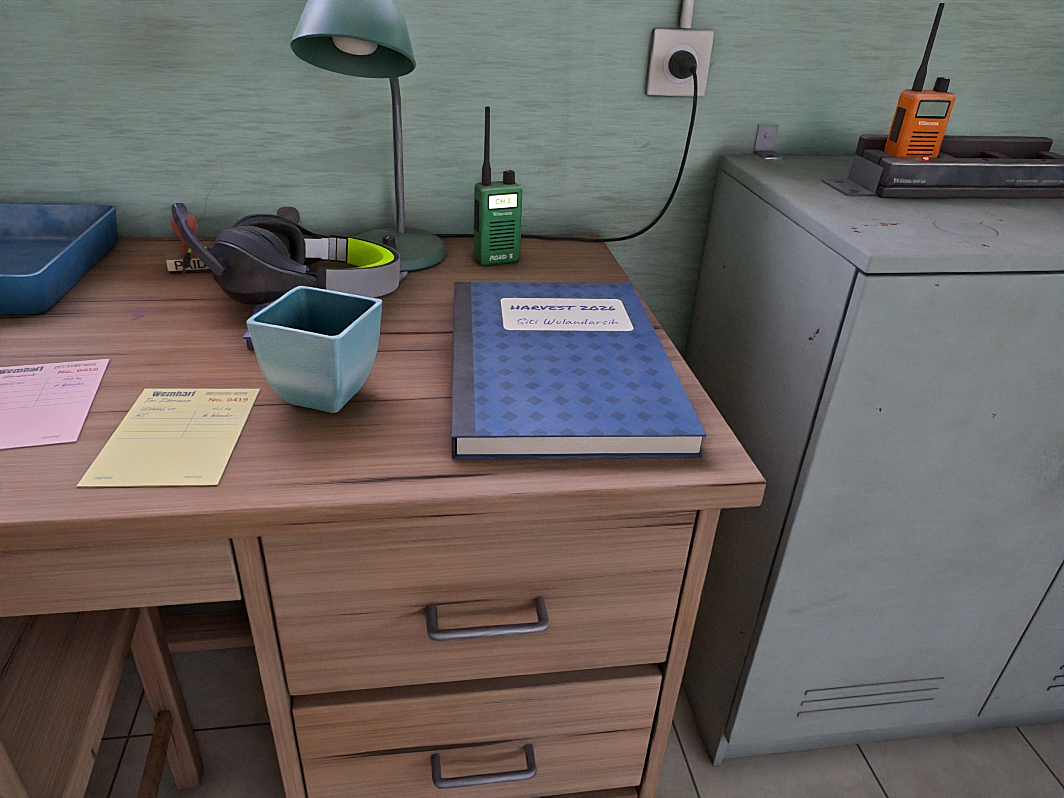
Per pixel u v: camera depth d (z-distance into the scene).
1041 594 1.083
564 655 0.748
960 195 0.952
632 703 0.804
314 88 0.997
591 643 0.745
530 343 0.770
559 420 0.648
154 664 1.014
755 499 0.634
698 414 0.712
